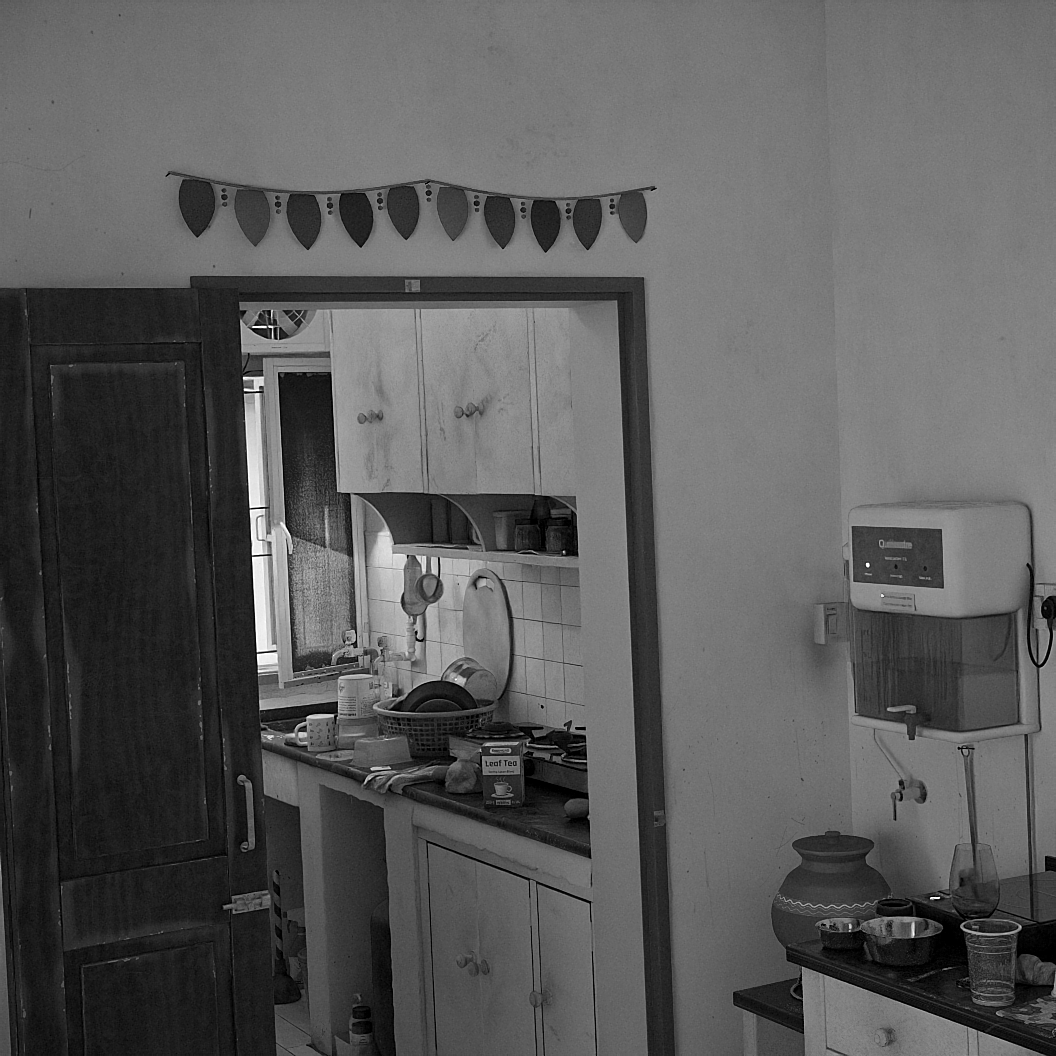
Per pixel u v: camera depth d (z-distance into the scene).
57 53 3.358
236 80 3.519
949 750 3.968
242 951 3.415
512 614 5.568
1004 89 3.713
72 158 3.375
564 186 3.864
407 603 5.970
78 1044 3.279
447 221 3.716
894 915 3.413
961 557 3.615
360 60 3.639
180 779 3.355
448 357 4.799
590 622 4.131
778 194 4.124
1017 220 3.704
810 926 3.811
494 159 3.784
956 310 3.868
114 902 3.295
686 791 4.043
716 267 4.050
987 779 3.874
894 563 3.751
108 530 3.280
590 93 3.889
